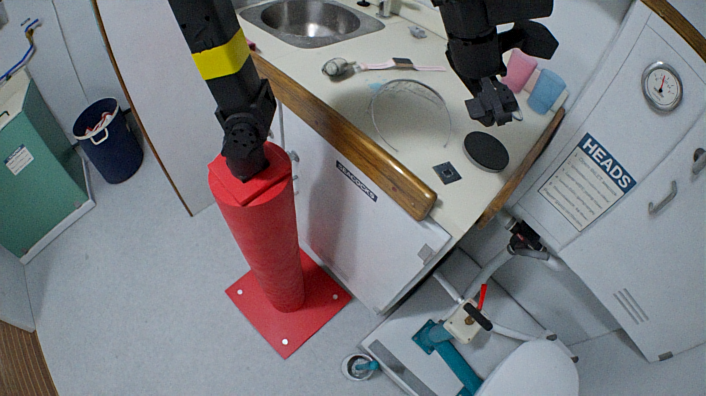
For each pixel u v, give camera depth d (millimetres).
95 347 853
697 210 255
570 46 497
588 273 541
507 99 282
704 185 230
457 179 446
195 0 214
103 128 1056
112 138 1134
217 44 260
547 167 542
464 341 716
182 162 1046
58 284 955
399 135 488
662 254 350
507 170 474
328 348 1047
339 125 455
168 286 1091
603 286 513
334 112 462
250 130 351
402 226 516
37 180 853
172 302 1056
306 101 487
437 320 1050
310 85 543
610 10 361
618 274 466
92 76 1104
